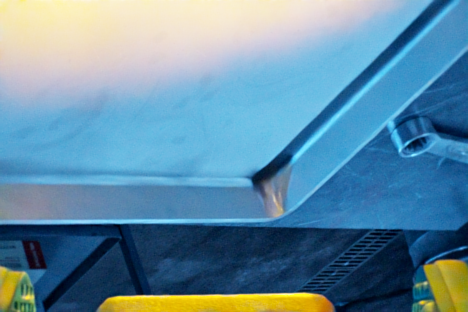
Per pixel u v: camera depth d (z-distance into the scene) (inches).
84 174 36.93
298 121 38.75
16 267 99.31
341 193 44.87
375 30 35.51
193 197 39.45
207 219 39.41
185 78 34.22
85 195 36.90
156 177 38.64
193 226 127.04
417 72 36.69
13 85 31.56
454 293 9.30
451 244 134.70
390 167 44.39
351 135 38.80
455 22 35.51
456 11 35.45
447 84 40.23
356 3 33.89
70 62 31.58
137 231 123.50
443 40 35.88
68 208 36.31
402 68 37.09
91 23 30.43
